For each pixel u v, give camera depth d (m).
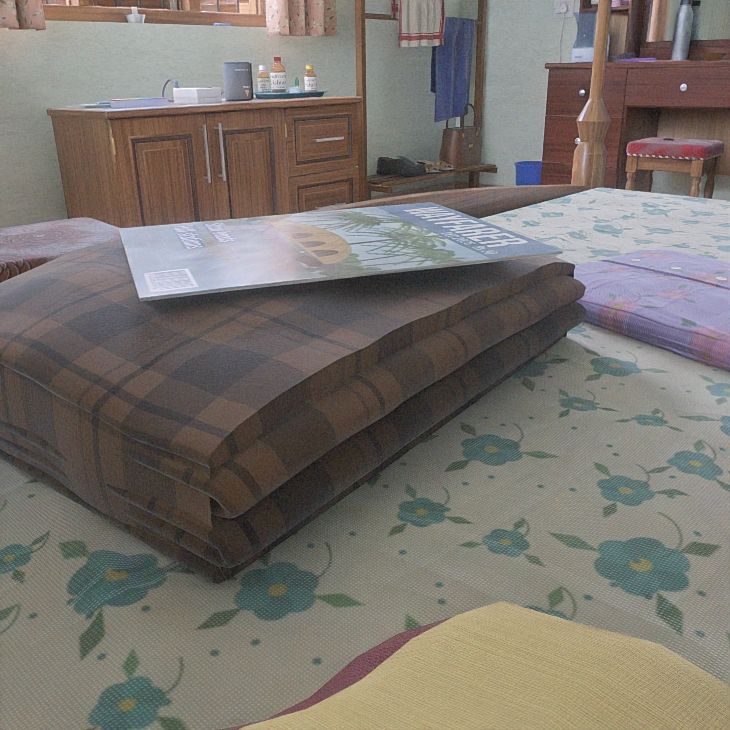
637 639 0.093
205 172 2.443
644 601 0.304
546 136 3.393
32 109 2.456
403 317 0.402
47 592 0.316
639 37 3.321
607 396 0.497
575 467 0.409
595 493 0.384
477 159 3.983
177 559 0.325
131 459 0.323
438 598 0.309
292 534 0.351
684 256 0.758
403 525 0.360
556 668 0.082
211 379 0.330
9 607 0.308
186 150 2.375
